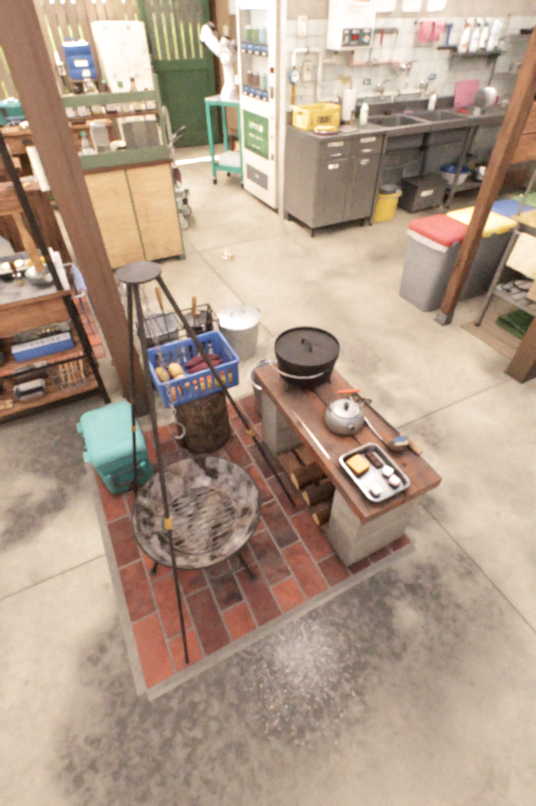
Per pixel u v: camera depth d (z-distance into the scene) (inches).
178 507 60.33
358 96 148.70
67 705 51.36
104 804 44.91
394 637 56.73
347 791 45.57
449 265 107.14
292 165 149.53
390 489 52.23
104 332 71.40
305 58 134.62
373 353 103.32
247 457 79.06
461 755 47.70
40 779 46.39
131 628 57.38
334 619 58.46
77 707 51.20
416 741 48.65
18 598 60.75
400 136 144.76
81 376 90.00
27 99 48.01
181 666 53.97
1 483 75.55
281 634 57.09
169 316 99.94
